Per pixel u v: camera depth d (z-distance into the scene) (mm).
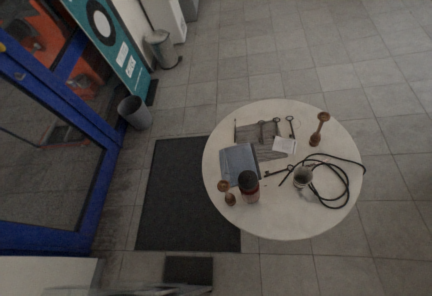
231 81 2228
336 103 1840
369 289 1199
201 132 1974
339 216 748
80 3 1517
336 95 1881
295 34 2400
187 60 2554
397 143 1566
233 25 2728
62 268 1244
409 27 2103
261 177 866
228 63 2379
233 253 1419
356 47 2116
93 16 1629
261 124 993
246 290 1303
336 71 2016
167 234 1564
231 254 1418
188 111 2137
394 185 1432
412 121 1628
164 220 1622
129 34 2139
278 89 2048
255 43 2461
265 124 999
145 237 1585
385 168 1496
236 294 1303
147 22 2509
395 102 1734
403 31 2093
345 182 789
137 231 1626
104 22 1746
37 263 1116
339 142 884
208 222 1549
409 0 2286
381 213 1366
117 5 1952
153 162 1910
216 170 933
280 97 1994
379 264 1243
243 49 2449
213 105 2110
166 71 2529
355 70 1977
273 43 2398
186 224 1573
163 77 2484
